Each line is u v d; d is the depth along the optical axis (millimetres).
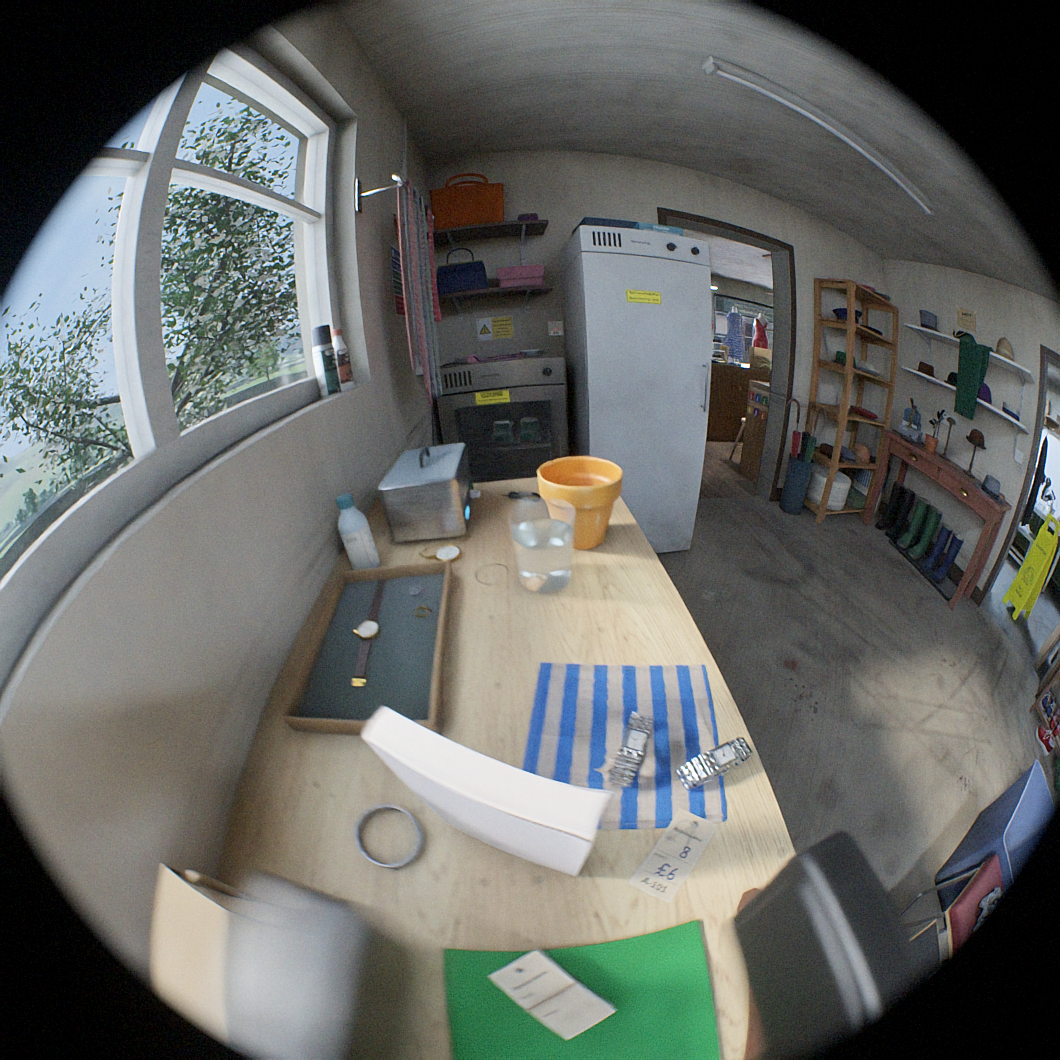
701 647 432
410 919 177
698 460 1690
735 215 1366
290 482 516
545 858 191
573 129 918
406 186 603
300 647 466
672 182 1277
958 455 1255
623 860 228
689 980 103
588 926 175
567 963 141
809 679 1200
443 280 1489
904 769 661
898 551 1820
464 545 677
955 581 1361
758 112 394
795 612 1546
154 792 136
